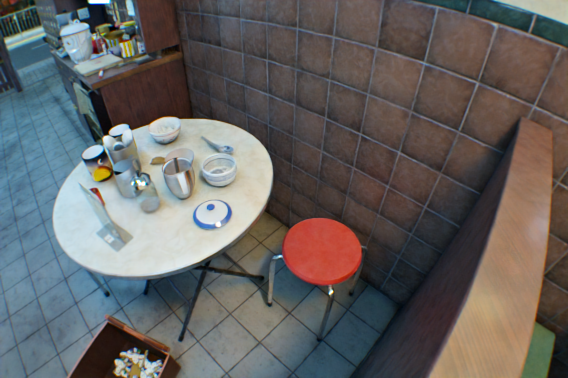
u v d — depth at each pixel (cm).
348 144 105.9
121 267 64.8
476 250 37.9
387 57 77.5
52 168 212.6
